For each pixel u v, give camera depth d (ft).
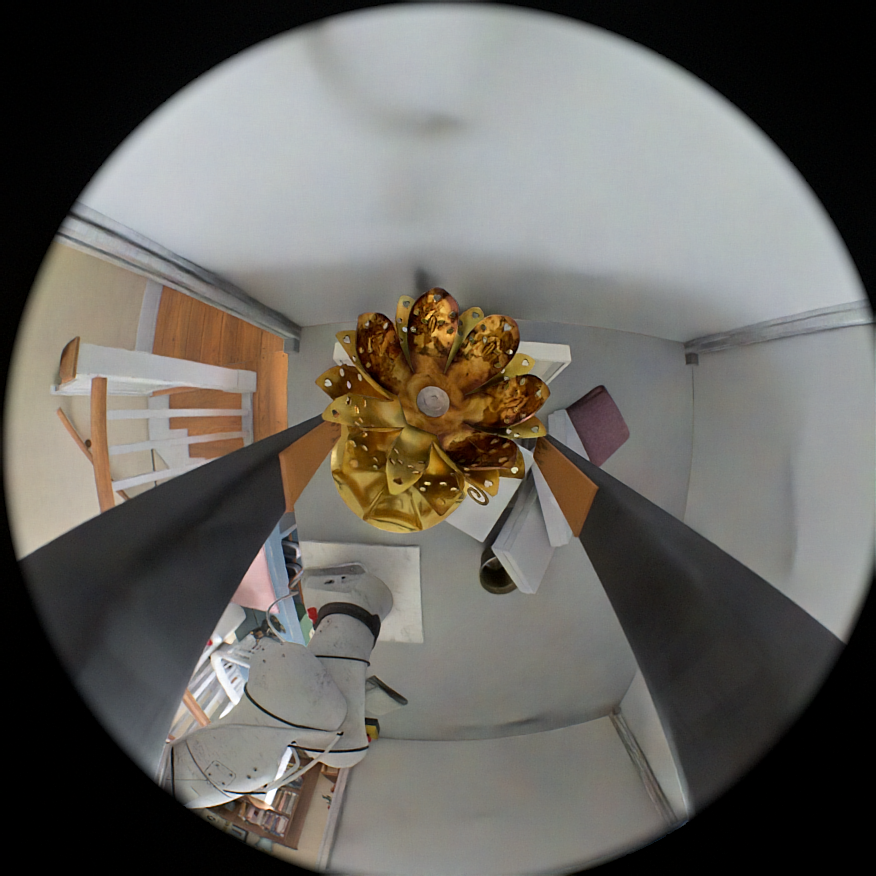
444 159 0.518
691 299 1.112
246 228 0.669
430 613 2.073
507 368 0.354
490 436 0.328
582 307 1.541
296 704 0.756
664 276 0.972
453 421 0.348
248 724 0.589
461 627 2.091
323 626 1.418
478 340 0.345
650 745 1.469
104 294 2.492
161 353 4.238
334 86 0.242
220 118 0.212
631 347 1.892
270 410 4.413
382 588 1.948
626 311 1.492
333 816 1.046
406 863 0.628
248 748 0.548
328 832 0.832
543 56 0.173
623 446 1.964
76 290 1.732
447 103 0.329
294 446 0.211
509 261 1.090
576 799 1.237
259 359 4.328
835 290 0.353
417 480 0.296
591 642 2.140
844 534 0.482
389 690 2.144
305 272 1.087
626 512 0.170
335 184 0.575
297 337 1.810
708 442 1.776
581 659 2.161
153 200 0.338
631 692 2.164
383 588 1.956
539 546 1.644
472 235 0.903
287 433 0.227
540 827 0.987
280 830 1.753
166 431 4.951
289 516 4.223
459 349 0.355
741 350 1.336
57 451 1.898
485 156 0.503
